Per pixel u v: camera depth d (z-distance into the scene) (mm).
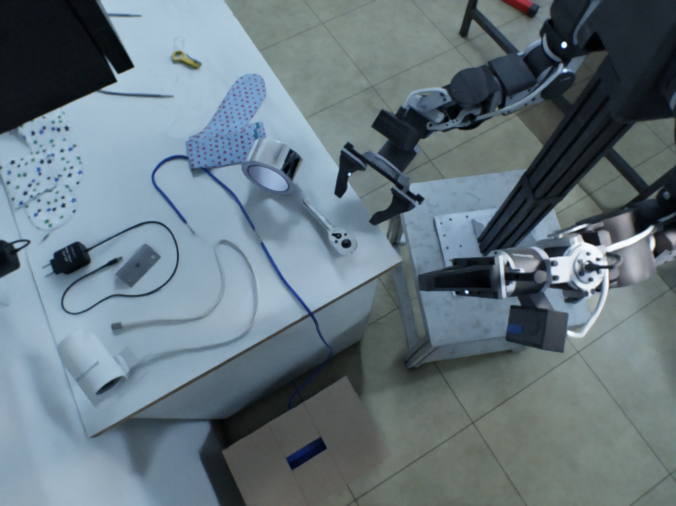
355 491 1337
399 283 1431
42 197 832
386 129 664
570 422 1395
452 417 1409
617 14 479
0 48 219
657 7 423
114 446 746
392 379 1456
